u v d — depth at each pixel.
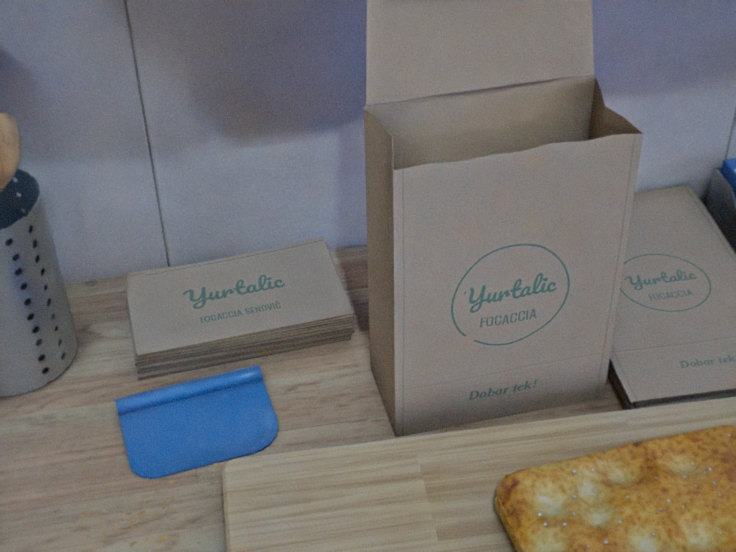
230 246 1.158
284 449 0.953
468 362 0.926
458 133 0.898
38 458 0.950
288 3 1.008
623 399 0.976
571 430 0.915
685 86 1.141
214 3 0.995
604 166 0.838
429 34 0.847
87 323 1.088
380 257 0.916
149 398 0.985
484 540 0.829
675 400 0.957
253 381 1.008
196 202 1.118
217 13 1.001
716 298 1.050
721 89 1.152
